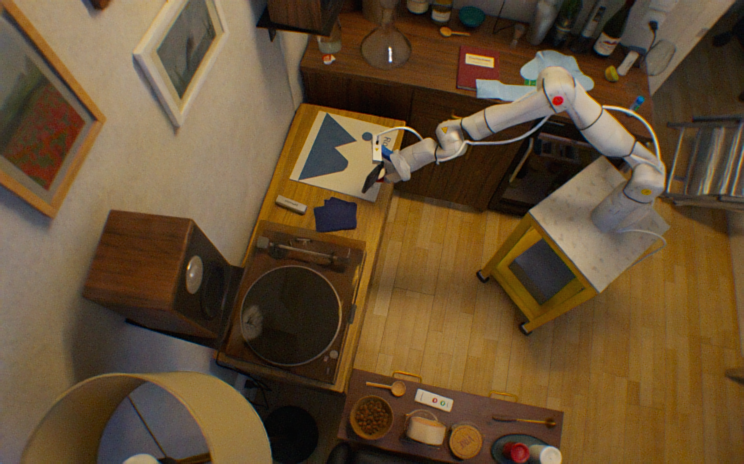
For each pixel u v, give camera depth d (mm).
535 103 1046
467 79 1504
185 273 644
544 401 1927
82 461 660
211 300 764
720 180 2038
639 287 2132
